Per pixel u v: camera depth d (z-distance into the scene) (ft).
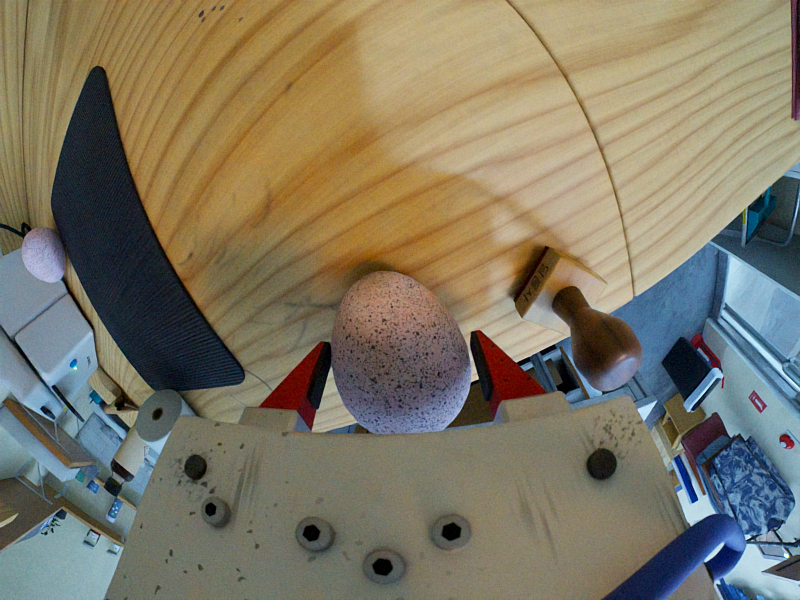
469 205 0.325
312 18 0.186
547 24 0.164
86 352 0.582
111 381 0.857
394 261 0.378
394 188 0.321
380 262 0.380
